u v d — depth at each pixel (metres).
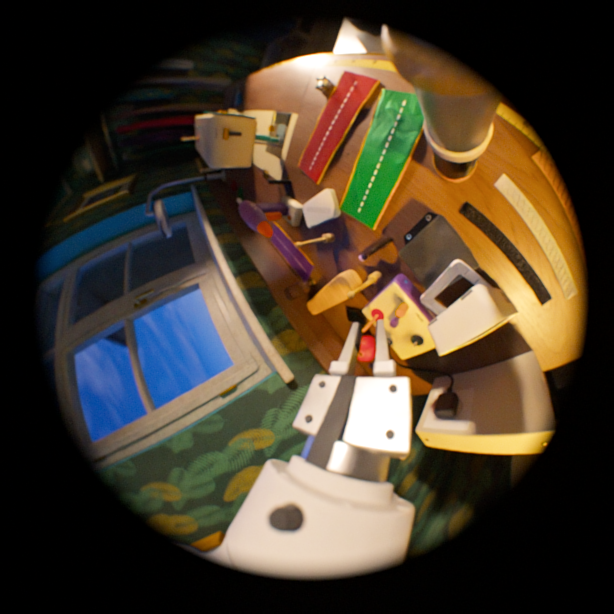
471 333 0.085
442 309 0.155
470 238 0.127
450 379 0.197
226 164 0.246
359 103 0.124
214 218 0.591
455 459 0.320
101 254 0.372
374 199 0.210
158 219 0.326
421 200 0.158
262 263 0.500
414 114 0.091
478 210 0.102
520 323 0.090
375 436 0.055
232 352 0.485
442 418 0.143
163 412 0.277
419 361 0.263
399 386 0.073
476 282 0.106
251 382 0.458
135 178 0.518
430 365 0.242
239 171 0.524
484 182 0.081
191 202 0.709
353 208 0.248
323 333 0.444
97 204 0.300
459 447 0.097
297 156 0.278
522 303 0.085
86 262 0.301
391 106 0.101
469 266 0.108
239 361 0.480
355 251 0.294
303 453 0.058
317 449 0.053
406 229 0.197
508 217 0.075
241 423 0.273
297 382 0.379
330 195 0.255
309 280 0.464
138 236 0.532
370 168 0.186
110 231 0.389
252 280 0.497
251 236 0.551
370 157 0.175
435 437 0.132
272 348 0.375
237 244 0.556
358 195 0.228
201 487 0.140
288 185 0.349
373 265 0.275
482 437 0.069
